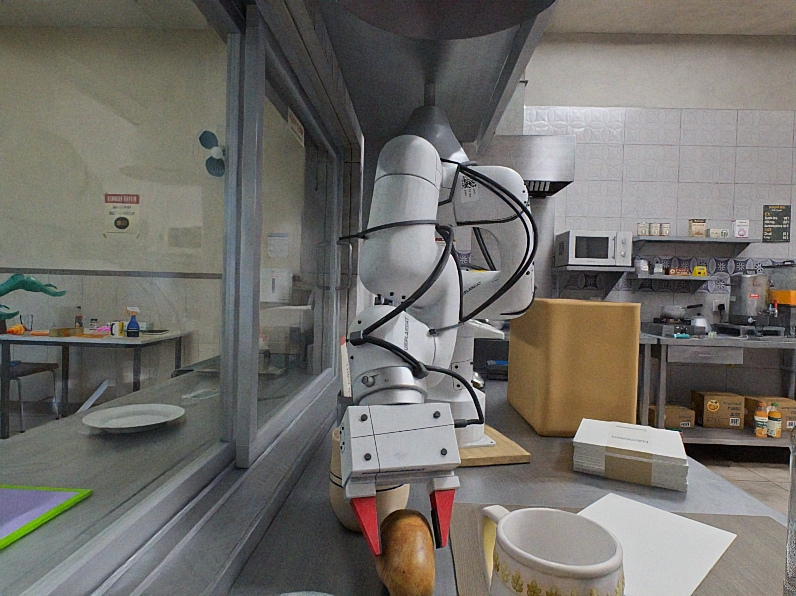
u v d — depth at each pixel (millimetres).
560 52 3900
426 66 854
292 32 705
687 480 687
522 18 371
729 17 3619
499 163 3376
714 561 471
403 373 471
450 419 464
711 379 3907
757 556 485
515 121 3672
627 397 872
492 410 1059
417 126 890
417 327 520
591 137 3904
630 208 3904
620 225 3909
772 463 3381
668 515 567
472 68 857
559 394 873
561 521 353
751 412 3560
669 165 3887
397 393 463
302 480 648
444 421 461
